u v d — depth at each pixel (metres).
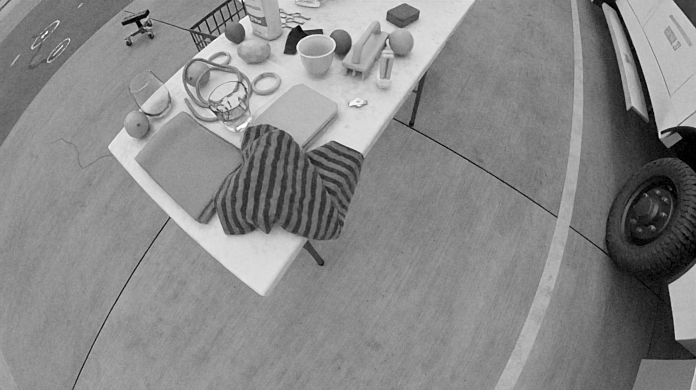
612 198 1.366
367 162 1.378
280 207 0.436
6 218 1.101
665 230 0.784
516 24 2.038
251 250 0.462
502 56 1.800
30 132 1.433
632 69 1.362
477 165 1.406
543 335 1.055
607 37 2.299
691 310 0.465
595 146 1.524
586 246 1.236
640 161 1.518
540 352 1.022
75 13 2.346
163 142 0.508
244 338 1.032
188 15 1.937
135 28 1.919
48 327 0.885
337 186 0.512
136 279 1.084
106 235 1.155
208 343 1.008
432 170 1.376
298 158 0.486
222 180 0.459
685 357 0.874
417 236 1.241
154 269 1.114
